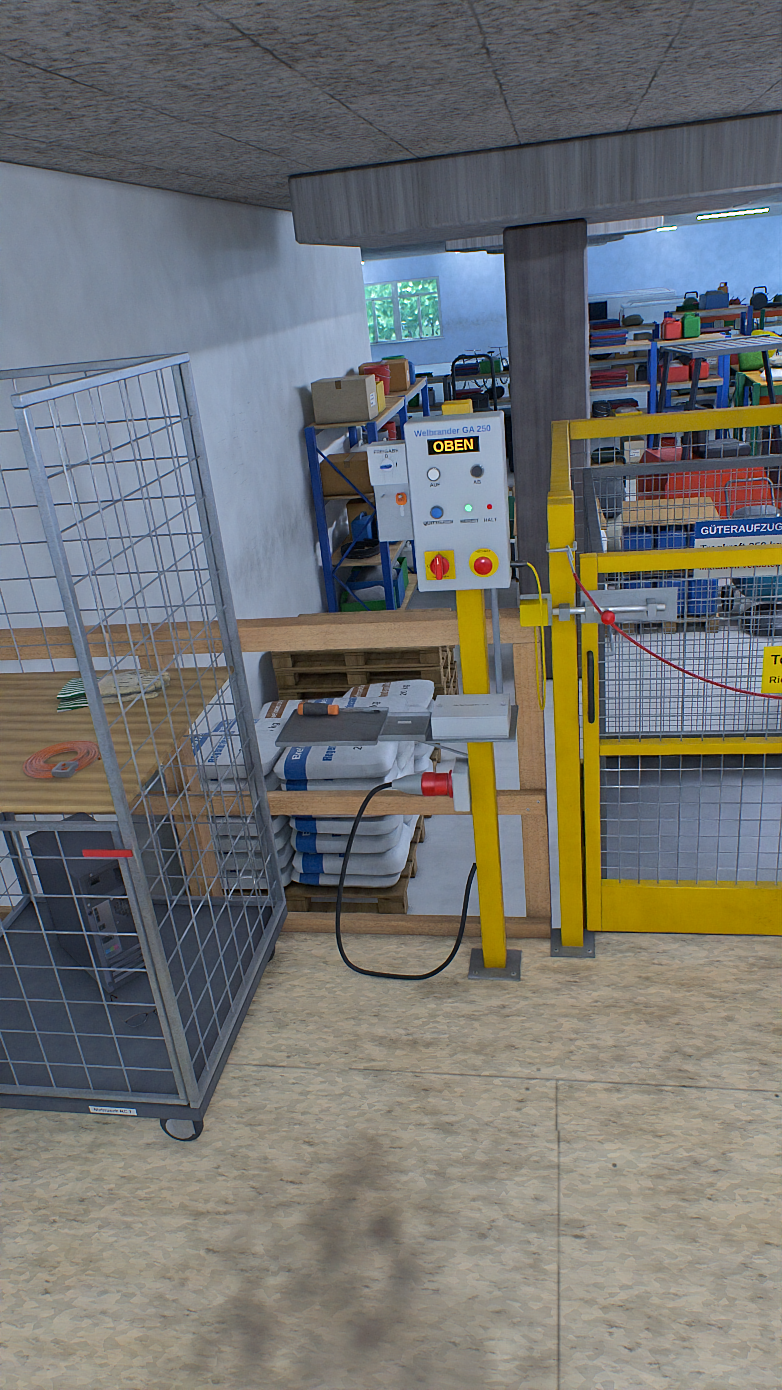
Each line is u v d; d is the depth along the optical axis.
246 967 2.421
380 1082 2.243
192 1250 1.895
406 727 2.164
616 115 4.327
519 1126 2.089
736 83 3.802
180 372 2.067
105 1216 1.986
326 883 4.877
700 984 2.433
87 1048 2.213
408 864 5.074
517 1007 2.423
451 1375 1.632
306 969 2.640
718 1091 2.121
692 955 2.535
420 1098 2.187
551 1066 2.235
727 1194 1.890
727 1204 1.871
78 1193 2.045
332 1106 2.192
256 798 2.503
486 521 1.959
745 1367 1.597
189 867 2.803
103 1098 2.051
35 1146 2.172
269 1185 2.015
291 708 6.251
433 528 1.984
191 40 2.287
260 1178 2.033
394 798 2.544
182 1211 1.979
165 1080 2.097
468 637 2.170
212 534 2.199
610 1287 1.744
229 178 5.094
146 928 1.823
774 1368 1.592
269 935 2.504
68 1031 2.271
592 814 2.439
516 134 4.598
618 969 2.514
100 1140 2.169
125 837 1.738
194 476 2.158
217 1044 2.155
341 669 6.579
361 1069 2.285
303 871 4.852
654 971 2.493
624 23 2.594
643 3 2.404
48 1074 2.149
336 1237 1.890
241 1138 2.135
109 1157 2.123
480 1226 1.880
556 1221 1.874
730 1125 2.037
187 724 2.055
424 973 2.576
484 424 1.879
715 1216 1.850
